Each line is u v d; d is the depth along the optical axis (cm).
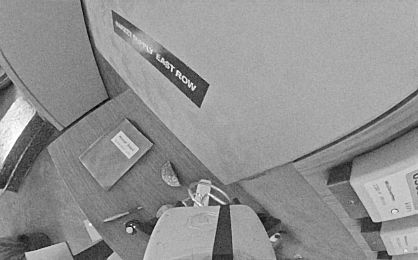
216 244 7.5
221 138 17.8
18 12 28.3
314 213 34.3
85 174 43.7
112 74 87.6
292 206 40.1
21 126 75.0
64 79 85.0
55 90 83.7
